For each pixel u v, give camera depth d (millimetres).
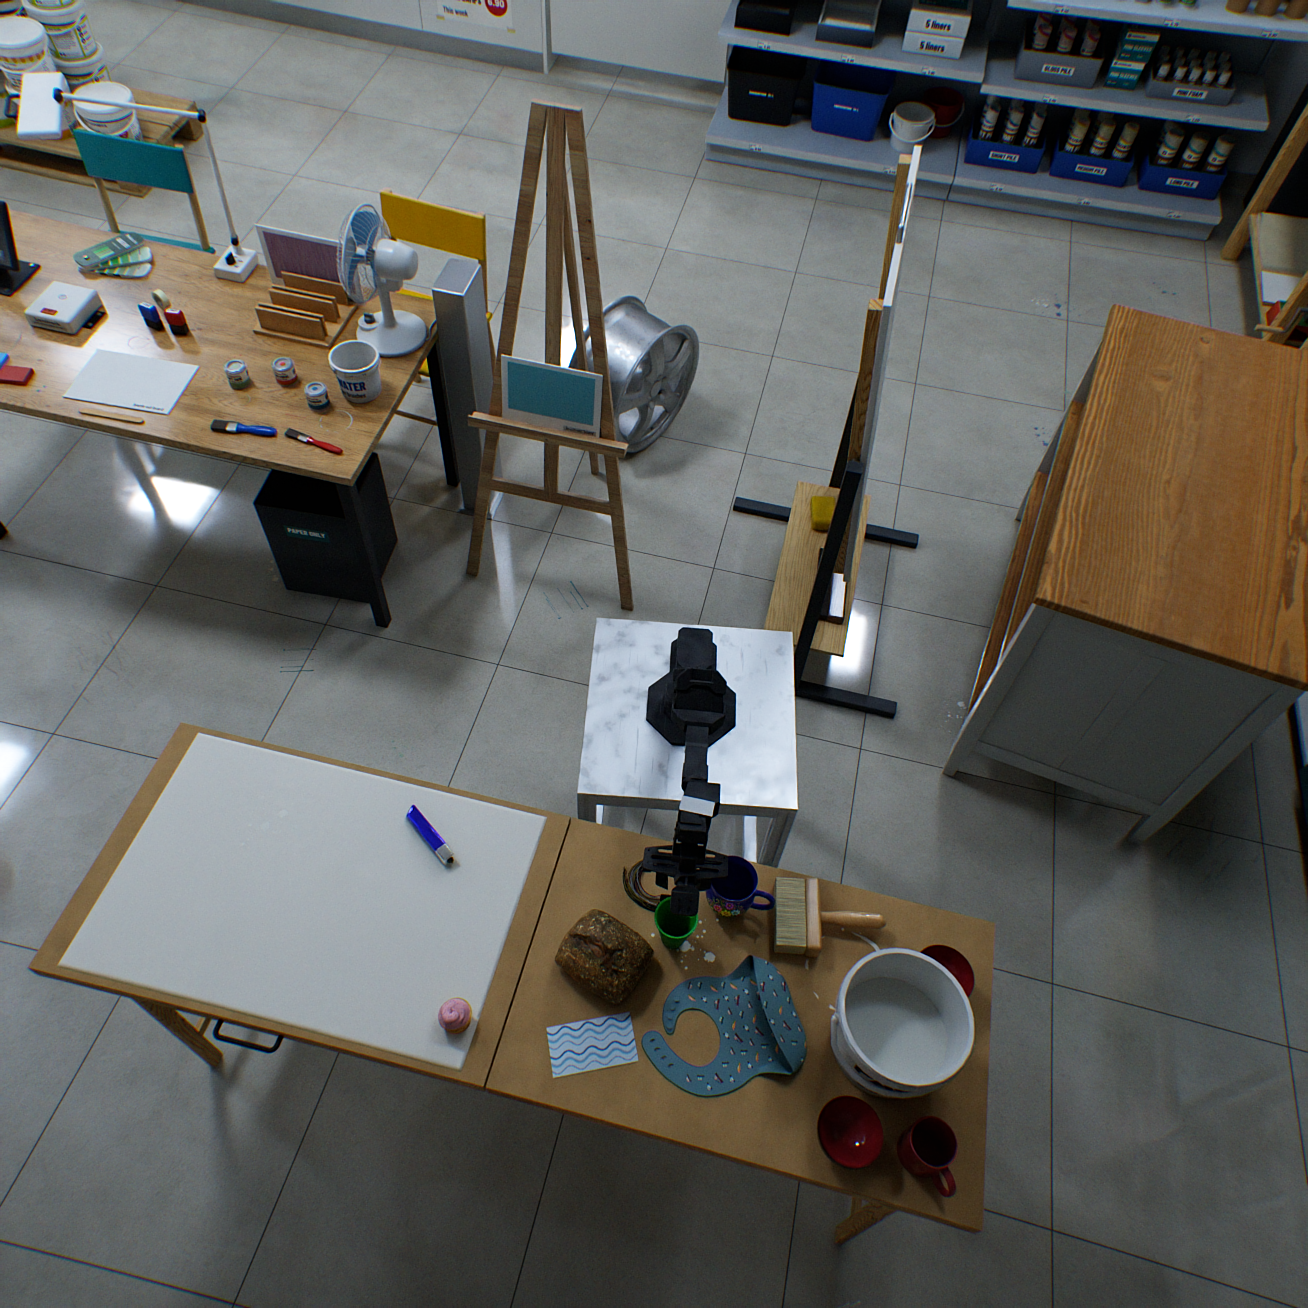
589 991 2019
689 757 1869
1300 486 2758
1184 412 2909
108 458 3863
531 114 2498
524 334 4382
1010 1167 2617
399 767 3178
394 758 3195
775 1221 2523
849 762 3257
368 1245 2461
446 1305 2402
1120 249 4904
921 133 4969
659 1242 2488
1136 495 2716
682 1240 2492
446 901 2110
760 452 4038
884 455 4057
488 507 3409
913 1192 1847
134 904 2082
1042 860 3096
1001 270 4780
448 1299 2408
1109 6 4375
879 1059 1892
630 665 2448
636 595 3604
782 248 4811
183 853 2146
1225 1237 2560
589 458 3978
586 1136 2610
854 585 3393
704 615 3567
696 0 5172
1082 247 4904
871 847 3094
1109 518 2665
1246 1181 2631
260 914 2079
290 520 3239
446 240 3564
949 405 4240
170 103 4983
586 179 2573
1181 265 4847
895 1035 1917
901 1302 2445
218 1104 2620
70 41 4692
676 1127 1887
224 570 3587
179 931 2054
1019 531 3516
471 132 5251
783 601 3342
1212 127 5004
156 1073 2656
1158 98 4652
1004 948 2936
